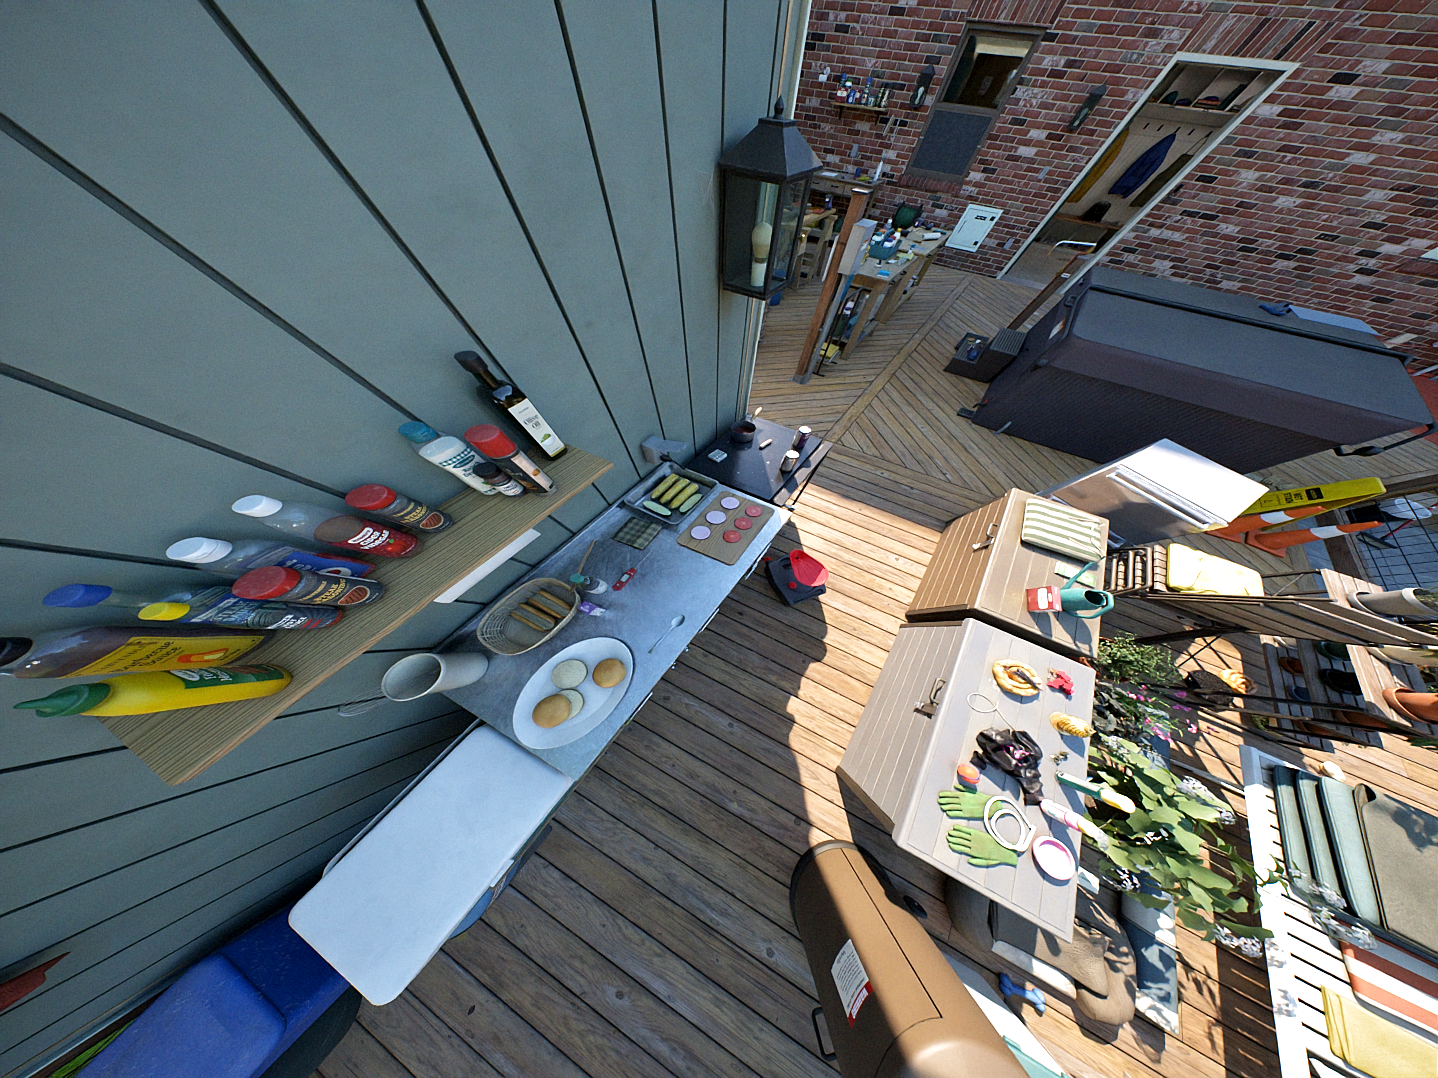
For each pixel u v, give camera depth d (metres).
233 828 0.712
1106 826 1.170
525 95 0.386
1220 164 3.375
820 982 0.945
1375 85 2.774
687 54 0.493
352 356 0.406
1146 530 1.727
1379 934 1.087
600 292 0.620
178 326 0.302
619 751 1.498
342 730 0.792
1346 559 2.186
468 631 0.918
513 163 0.414
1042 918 0.904
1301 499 2.220
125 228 0.259
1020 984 1.189
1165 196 3.679
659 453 1.115
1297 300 3.901
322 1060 0.981
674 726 1.563
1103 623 1.977
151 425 0.329
